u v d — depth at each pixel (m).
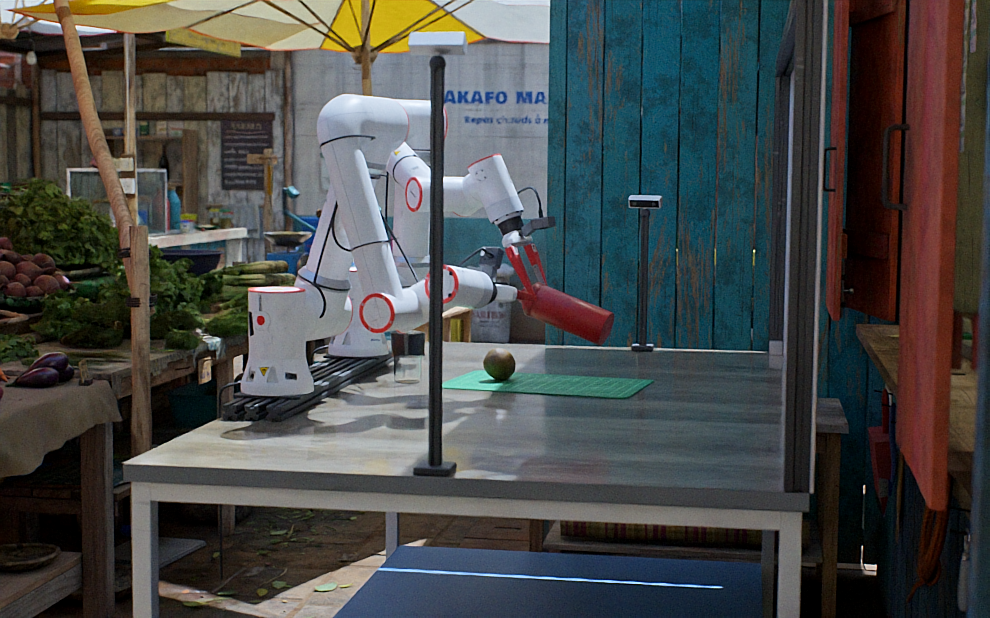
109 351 4.505
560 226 4.973
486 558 4.192
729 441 2.742
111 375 4.219
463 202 3.341
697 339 4.930
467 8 7.191
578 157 4.944
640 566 4.123
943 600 3.138
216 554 5.061
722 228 4.886
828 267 4.546
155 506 2.516
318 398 3.156
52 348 4.757
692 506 2.338
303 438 2.728
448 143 11.508
